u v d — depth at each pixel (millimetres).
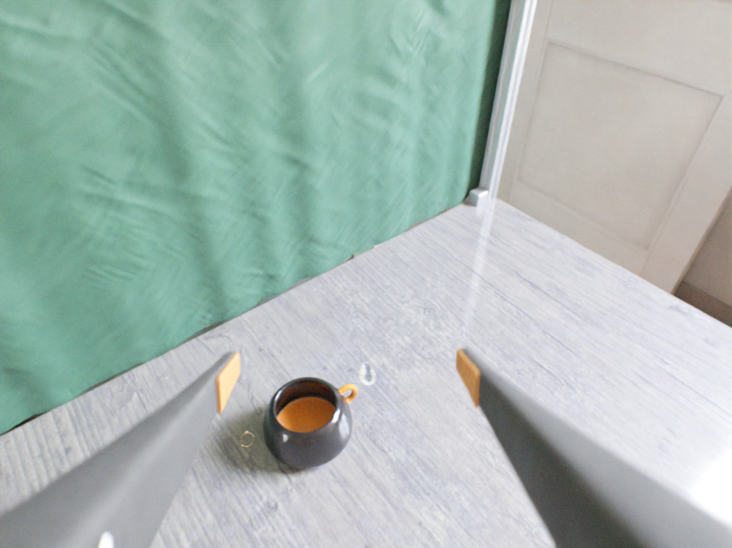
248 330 804
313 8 625
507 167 2008
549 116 1760
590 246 1833
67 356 674
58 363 668
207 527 577
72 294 630
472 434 664
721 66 1280
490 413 131
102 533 75
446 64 825
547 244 965
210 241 714
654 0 1344
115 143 568
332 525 578
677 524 70
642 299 851
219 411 141
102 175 574
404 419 681
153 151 600
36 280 594
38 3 457
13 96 481
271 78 646
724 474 620
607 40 1488
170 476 103
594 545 76
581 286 876
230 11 566
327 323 814
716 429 666
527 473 104
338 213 856
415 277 896
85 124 535
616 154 1612
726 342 779
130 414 690
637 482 82
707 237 1679
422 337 791
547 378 730
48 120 510
